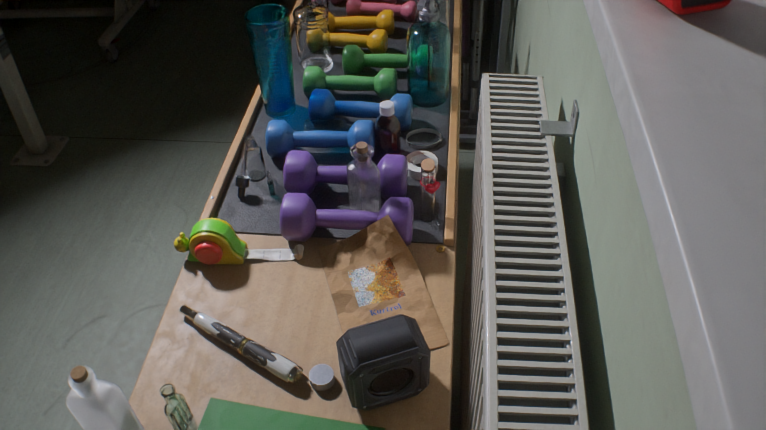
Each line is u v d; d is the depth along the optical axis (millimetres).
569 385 603
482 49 2541
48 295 1645
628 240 594
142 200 1916
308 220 977
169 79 2411
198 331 889
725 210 351
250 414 791
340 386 825
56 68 2499
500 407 583
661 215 366
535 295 679
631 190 592
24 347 1521
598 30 545
